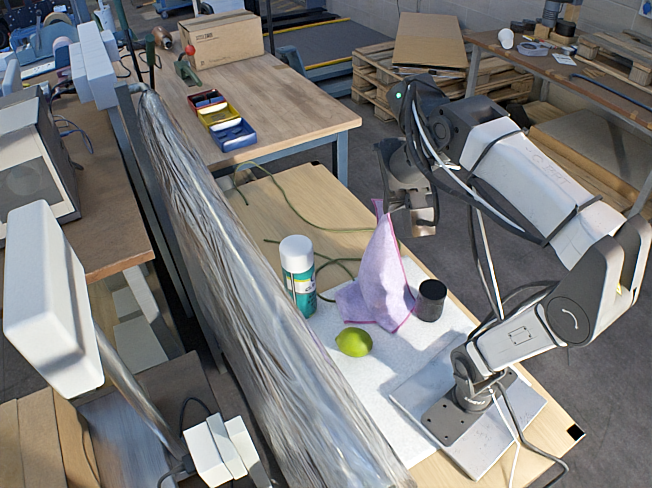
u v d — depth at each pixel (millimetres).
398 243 1031
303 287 807
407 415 721
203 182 609
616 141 2443
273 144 1236
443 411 704
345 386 771
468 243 2198
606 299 370
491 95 3102
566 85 1942
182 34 1688
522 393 727
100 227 997
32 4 2108
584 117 2666
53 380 429
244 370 1717
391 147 647
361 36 4515
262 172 2723
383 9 4456
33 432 700
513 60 2170
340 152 1405
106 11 4490
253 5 4590
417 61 2683
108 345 577
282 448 1482
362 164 2749
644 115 1679
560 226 395
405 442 691
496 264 2084
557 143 2449
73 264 550
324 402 365
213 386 1667
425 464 662
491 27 3313
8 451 669
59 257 488
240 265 488
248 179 2308
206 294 1777
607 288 362
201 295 1493
